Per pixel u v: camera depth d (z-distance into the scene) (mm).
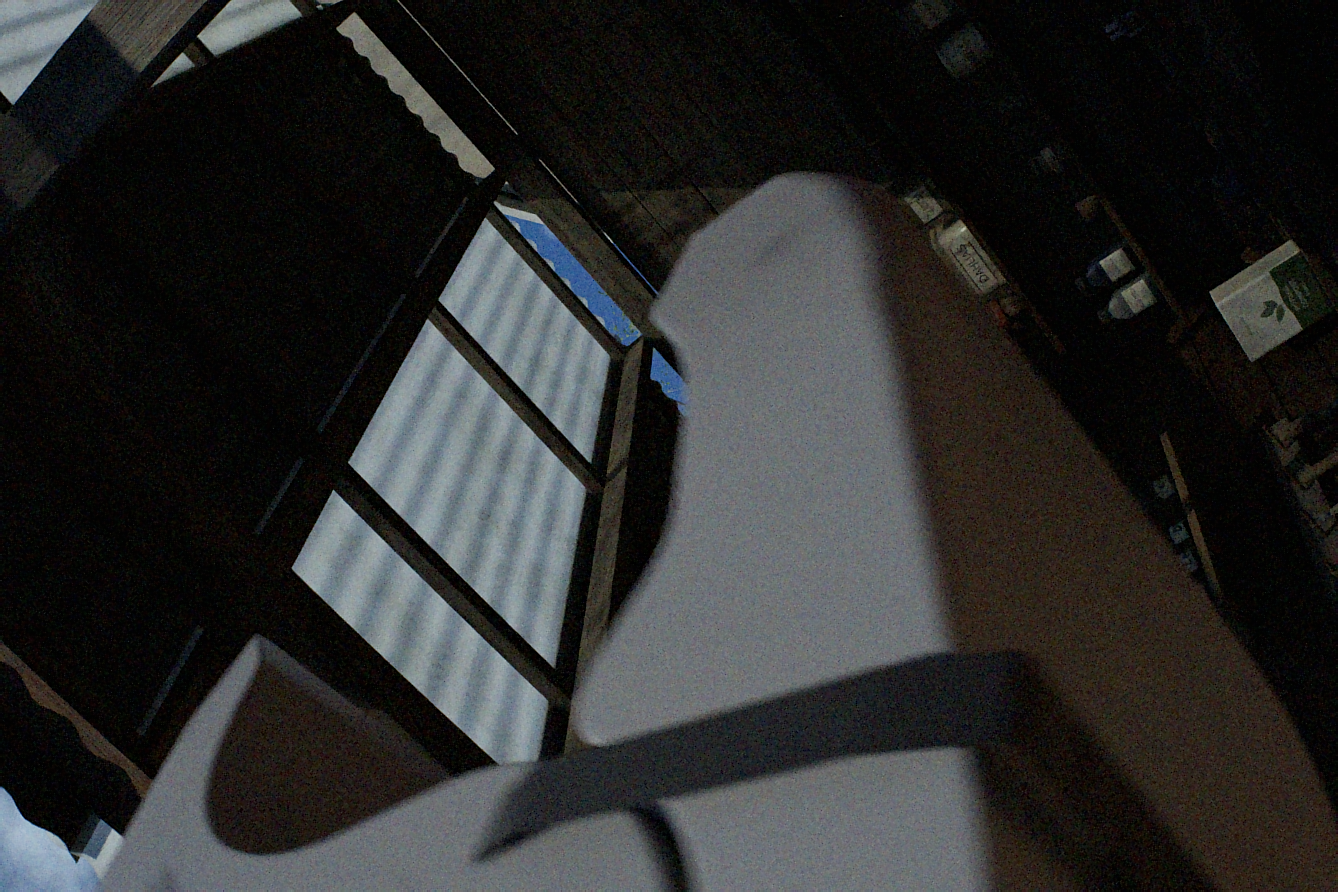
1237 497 2850
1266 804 95
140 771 1303
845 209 102
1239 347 3275
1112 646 79
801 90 3474
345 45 3501
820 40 3277
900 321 81
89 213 2001
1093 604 81
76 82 1205
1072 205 3518
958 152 3494
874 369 77
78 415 1409
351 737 136
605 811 63
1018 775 55
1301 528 2582
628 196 3689
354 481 2198
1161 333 3610
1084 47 3301
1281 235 3200
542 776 69
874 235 93
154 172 2340
